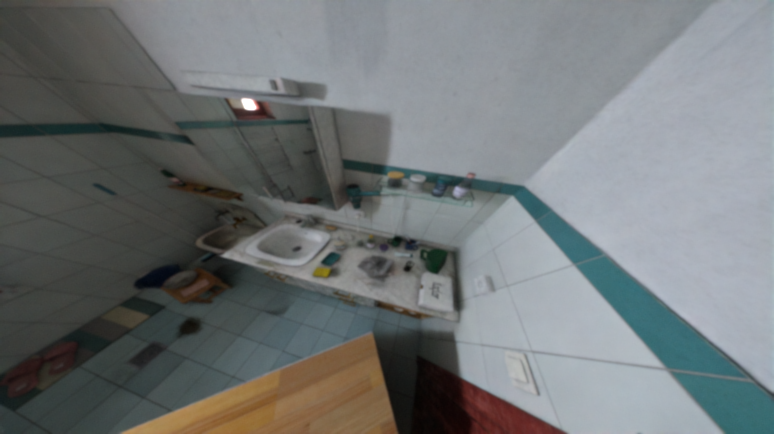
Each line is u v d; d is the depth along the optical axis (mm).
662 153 282
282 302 1365
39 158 836
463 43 381
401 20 377
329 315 1310
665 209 258
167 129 860
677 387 196
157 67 607
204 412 426
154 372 968
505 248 596
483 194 694
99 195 1028
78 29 564
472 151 572
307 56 473
